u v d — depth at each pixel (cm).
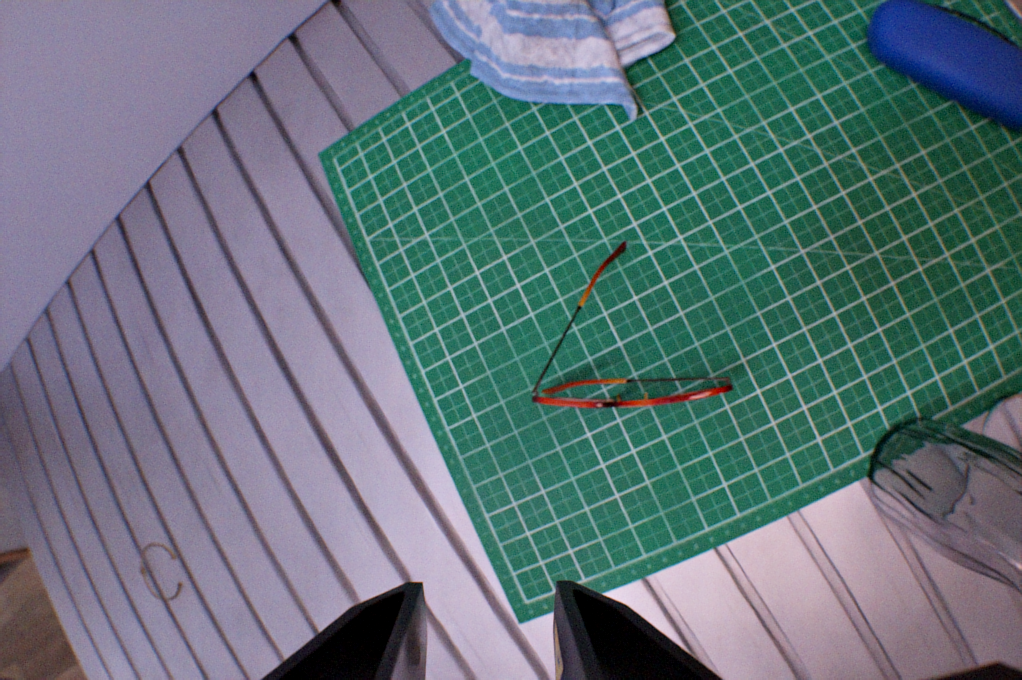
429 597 47.9
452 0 47.9
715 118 42.6
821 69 40.3
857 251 39.5
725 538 41.4
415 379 48.5
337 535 50.4
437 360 48.0
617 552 43.5
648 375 43.4
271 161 53.9
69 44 39.4
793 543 40.3
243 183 54.8
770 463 40.8
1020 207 35.8
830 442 39.6
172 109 53.1
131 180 57.3
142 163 56.4
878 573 38.4
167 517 56.4
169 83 50.1
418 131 49.3
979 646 35.6
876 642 39.1
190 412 55.7
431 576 47.9
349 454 50.3
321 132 52.5
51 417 63.0
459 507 47.4
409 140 49.5
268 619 52.4
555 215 45.8
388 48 50.9
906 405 38.1
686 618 42.2
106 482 59.5
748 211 41.8
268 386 52.9
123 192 57.9
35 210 51.1
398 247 49.4
